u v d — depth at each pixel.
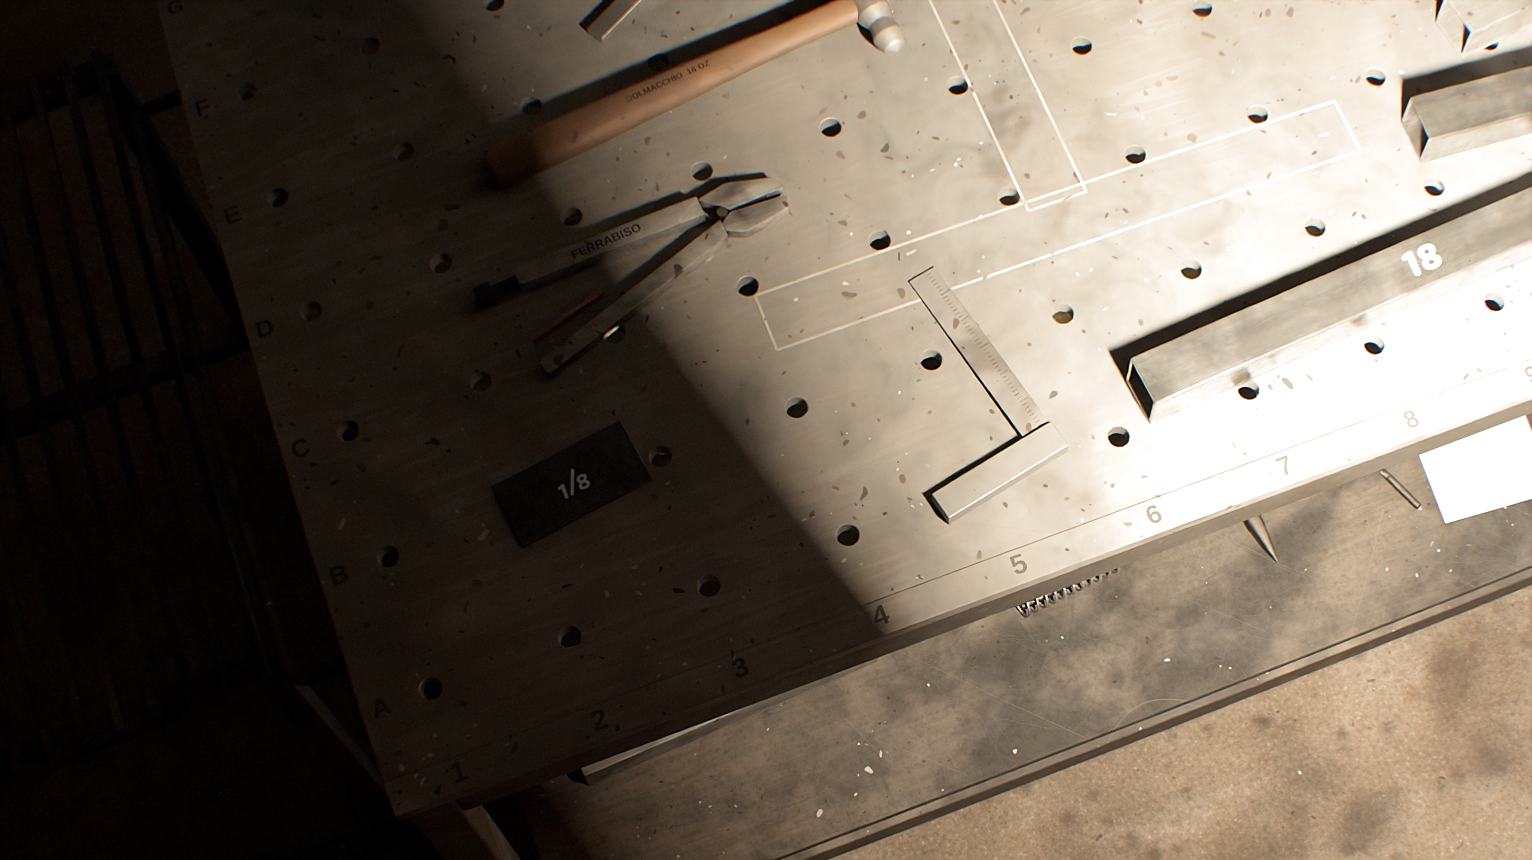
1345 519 2.285
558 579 1.566
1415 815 2.407
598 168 1.668
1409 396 1.621
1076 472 1.598
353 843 2.199
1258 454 1.605
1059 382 1.619
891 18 1.689
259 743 2.409
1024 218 1.660
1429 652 2.465
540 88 1.689
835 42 1.705
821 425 1.605
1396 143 1.687
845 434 1.604
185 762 2.400
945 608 1.565
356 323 1.625
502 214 1.654
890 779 2.192
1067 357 1.625
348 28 1.705
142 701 1.690
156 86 2.665
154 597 2.459
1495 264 1.635
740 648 1.553
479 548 1.572
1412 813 2.408
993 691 2.222
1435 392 1.623
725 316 1.631
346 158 1.668
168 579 2.465
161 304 1.782
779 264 1.645
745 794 2.185
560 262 1.625
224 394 2.537
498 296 1.633
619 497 1.585
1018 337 1.629
